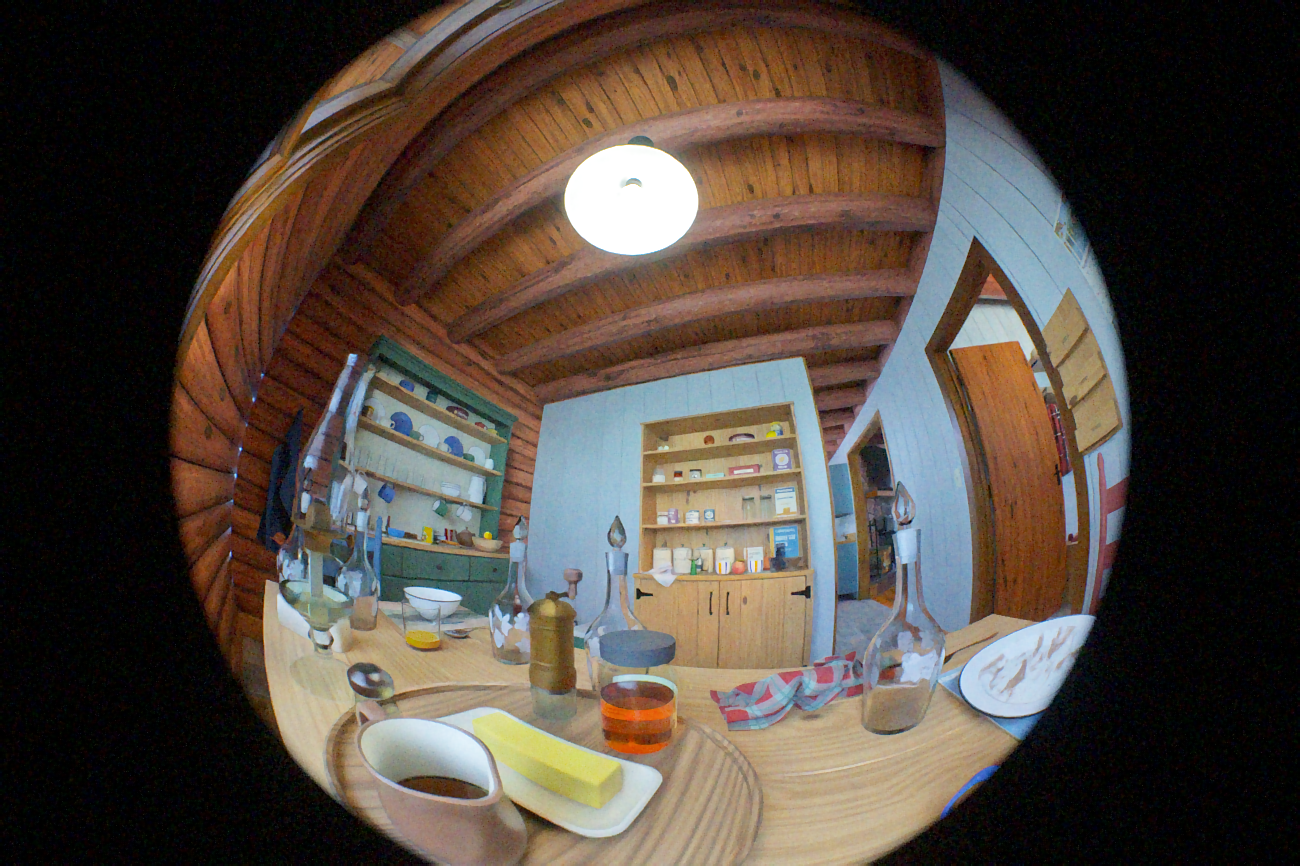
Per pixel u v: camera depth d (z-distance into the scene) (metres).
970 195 0.421
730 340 2.353
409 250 1.332
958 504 1.170
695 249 1.425
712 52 0.441
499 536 2.331
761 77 0.530
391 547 1.066
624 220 0.716
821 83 0.457
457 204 1.135
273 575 0.496
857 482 3.678
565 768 0.100
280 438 0.727
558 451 2.856
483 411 2.075
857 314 1.943
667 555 1.988
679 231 0.700
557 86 0.608
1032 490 0.687
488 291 1.855
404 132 0.423
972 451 1.067
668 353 2.537
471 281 1.735
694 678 0.396
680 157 1.037
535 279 1.642
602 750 0.159
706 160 1.040
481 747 0.066
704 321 2.244
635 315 2.000
